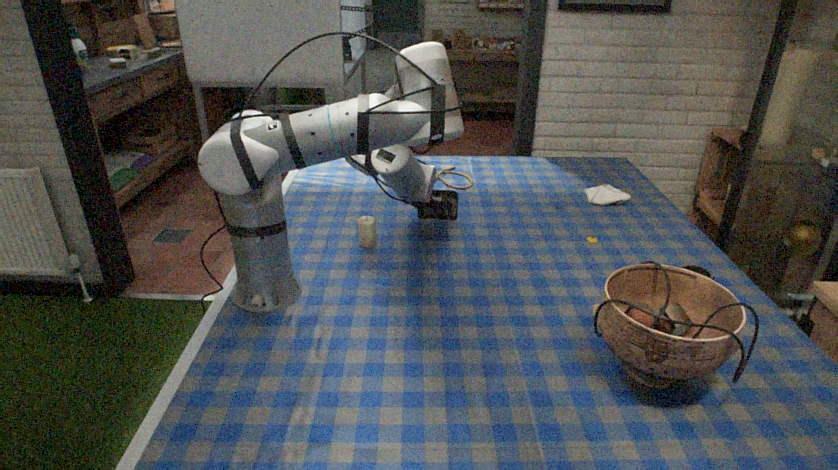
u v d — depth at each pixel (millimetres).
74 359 2298
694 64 2118
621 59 2117
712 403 955
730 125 2223
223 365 1034
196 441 869
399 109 986
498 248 1464
